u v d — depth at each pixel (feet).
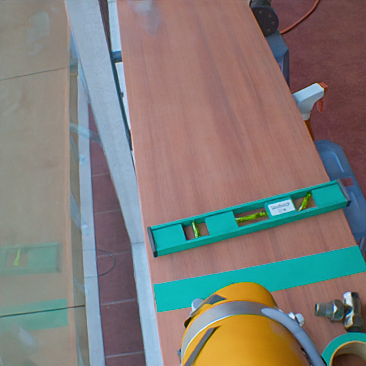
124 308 5.624
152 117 3.216
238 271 2.480
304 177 2.828
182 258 2.550
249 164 2.915
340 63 8.846
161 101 3.307
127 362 5.207
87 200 6.630
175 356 2.220
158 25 3.886
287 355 0.818
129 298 5.702
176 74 3.476
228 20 3.872
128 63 3.595
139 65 3.570
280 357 0.799
